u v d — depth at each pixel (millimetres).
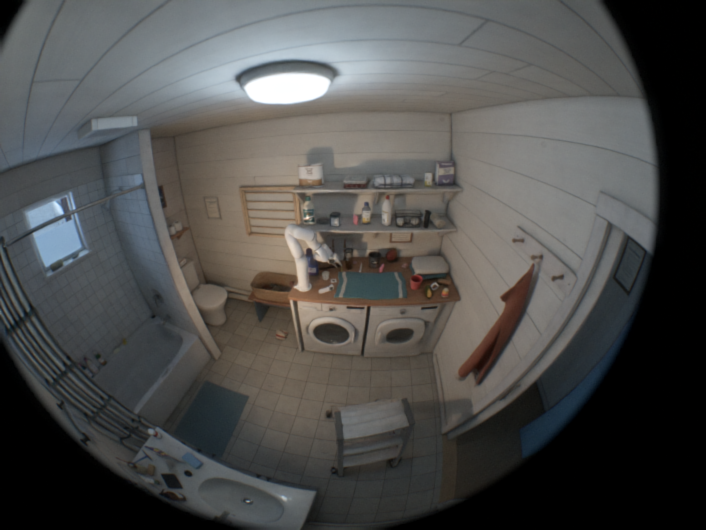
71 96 250
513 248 784
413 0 200
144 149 1176
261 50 394
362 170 1945
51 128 336
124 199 1310
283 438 887
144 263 1461
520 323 565
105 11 102
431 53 395
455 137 1592
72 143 728
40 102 161
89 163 1185
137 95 474
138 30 183
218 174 2283
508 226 856
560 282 373
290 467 588
